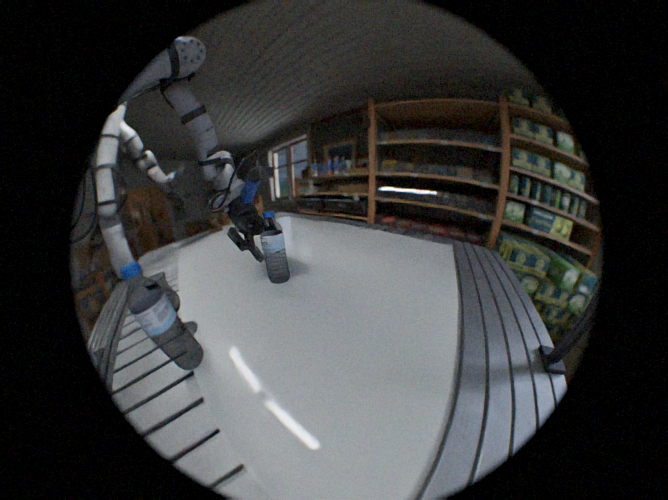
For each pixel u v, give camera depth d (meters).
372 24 0.271
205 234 0.832
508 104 0.268
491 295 0.274
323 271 0.420
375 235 0.712
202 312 0.249
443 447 0.061
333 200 1.179
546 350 0.085
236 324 0.237
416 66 0.548
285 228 0.866
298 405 0.127
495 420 0.058
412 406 0.116
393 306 0.287
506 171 0.457
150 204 3.504
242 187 0.297
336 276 0.396
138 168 0.274
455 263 0.443
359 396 0.139
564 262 0.246
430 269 0.412
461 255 0.500
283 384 0.151
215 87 0.693
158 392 0.077
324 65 0.689
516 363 0.110
